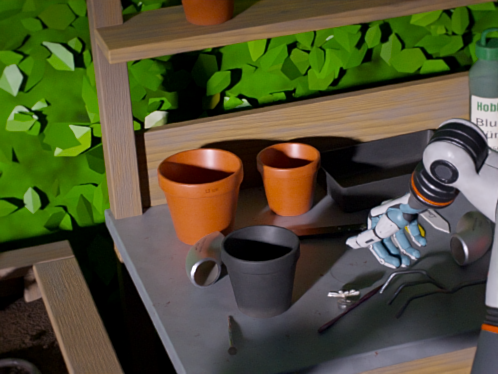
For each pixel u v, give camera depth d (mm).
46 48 2369
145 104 2467
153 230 2280
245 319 2030
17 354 2200
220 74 2453
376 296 2065
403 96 2406
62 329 2129
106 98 2228
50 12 2329
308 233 2222
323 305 2051
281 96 2497
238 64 2487
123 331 2642
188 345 1979
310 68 2530
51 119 2427
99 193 2496
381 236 1864
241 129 2343
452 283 2085
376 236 1869
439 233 2219
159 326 2039
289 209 2286
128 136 2266
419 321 2000
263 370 1914
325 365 1925
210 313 2049
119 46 2102
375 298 2060
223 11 2152
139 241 2251
